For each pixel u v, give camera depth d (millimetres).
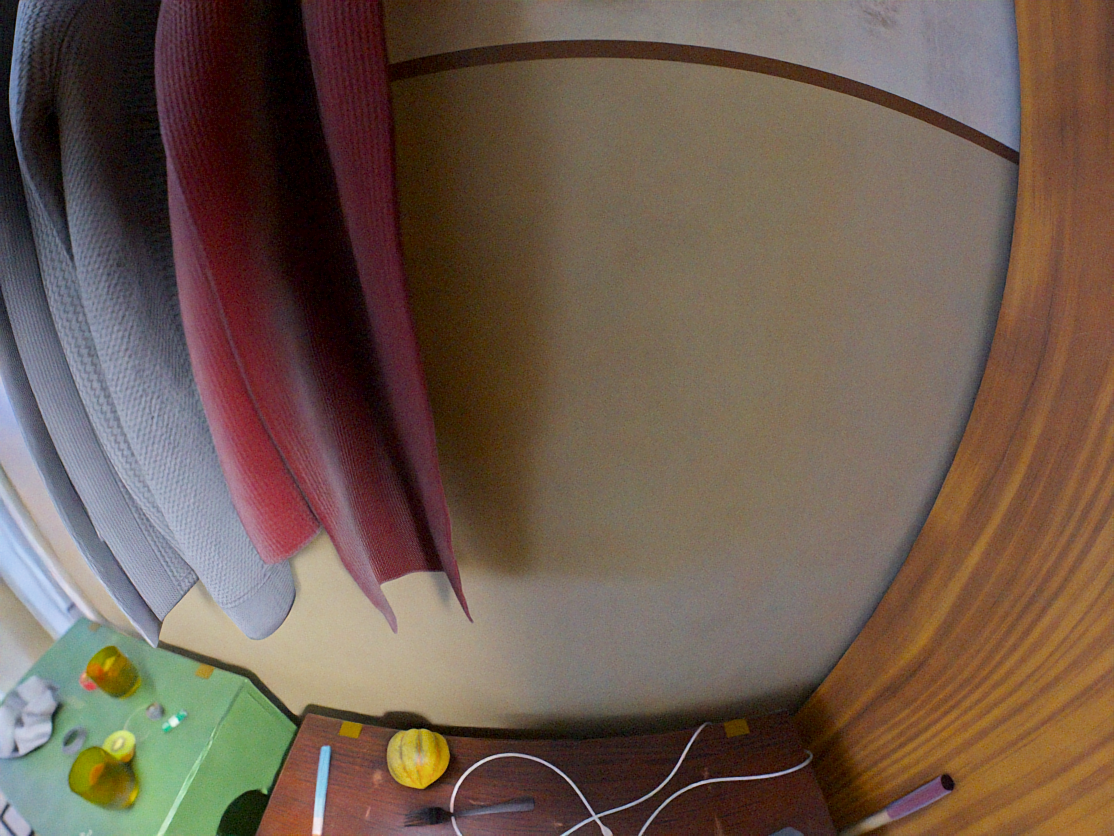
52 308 120
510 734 587
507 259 249
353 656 476
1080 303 138
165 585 219
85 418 158
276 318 175
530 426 305
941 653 280
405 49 179
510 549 365
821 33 159
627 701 519
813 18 154
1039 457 191
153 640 198
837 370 279
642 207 231
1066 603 147
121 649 444
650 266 249
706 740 460
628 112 202
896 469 325
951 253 223
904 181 202
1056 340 167
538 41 180
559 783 426
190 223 121
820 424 302
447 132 209
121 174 120
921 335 259
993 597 227
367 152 143
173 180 112
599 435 308
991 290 232
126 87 115
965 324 250
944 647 278
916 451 315
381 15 112
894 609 373
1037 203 154
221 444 169
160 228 172
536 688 495
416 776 388
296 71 148
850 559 384
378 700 544
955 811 183
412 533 351
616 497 336
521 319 268
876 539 371
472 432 308
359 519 315
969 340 257
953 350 263
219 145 114
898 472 327
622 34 176
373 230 162
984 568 245
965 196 198
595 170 221
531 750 476
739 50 175
